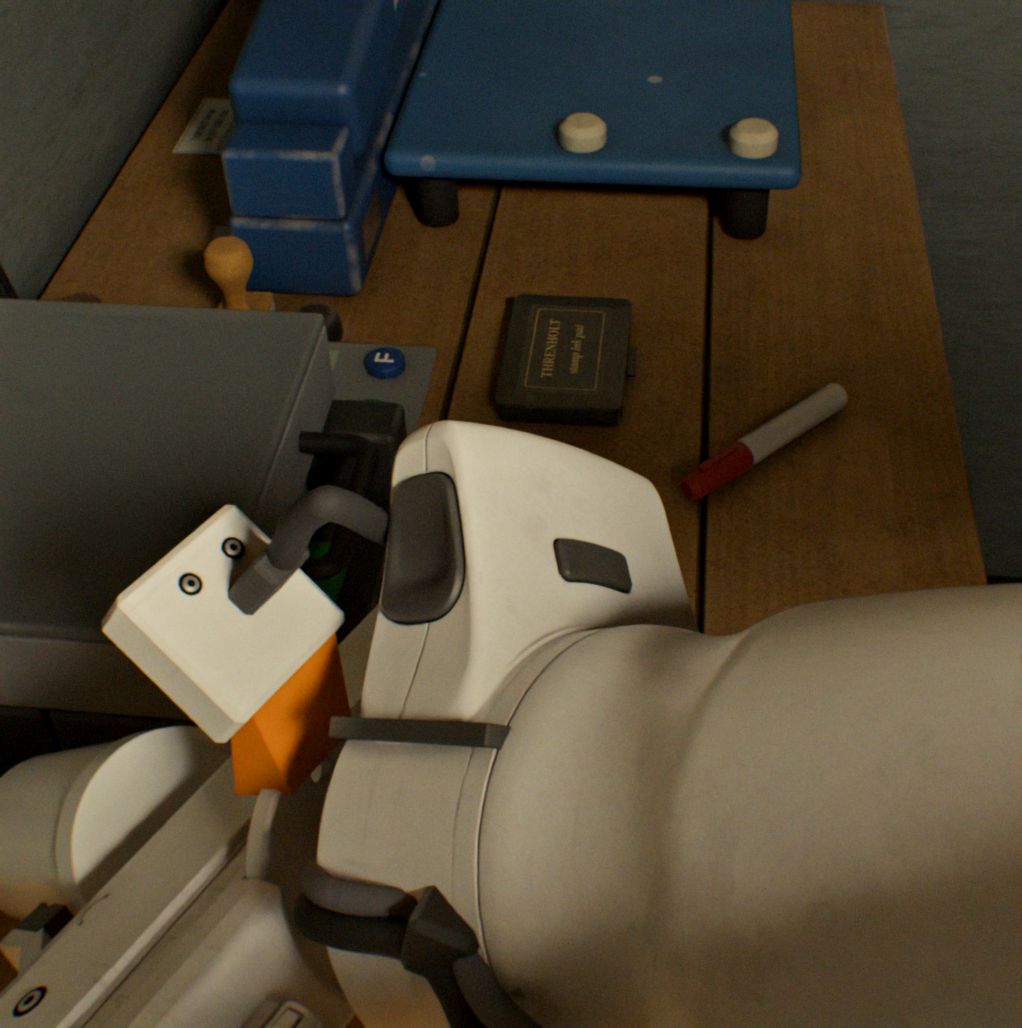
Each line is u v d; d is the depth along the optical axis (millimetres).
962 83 1387
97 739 571
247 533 302
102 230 1070
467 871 235
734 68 1082
